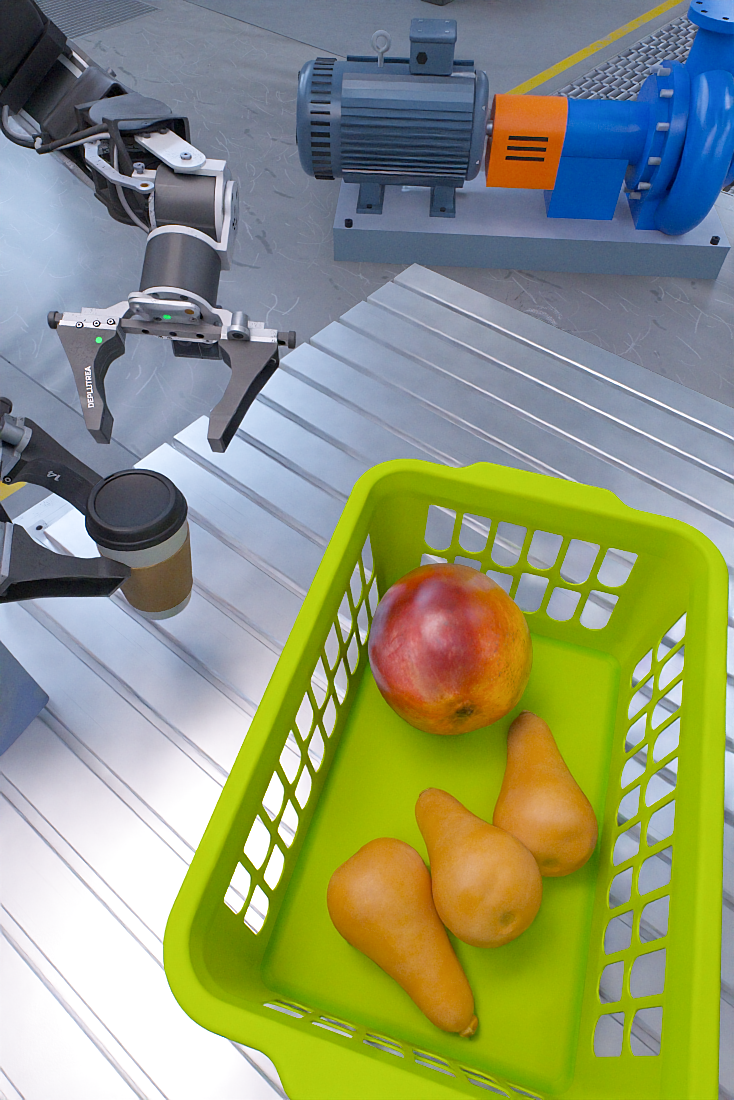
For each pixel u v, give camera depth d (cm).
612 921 49.6
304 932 48.8
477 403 80.3
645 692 60.7
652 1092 34.9
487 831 45.4
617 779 53.2
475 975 47.4
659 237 216.6
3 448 46.9
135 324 53.8
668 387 82.1
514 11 356.0
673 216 204.1
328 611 48.4
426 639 47.6
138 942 48.7
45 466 49.3
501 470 54.4
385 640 49.5
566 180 213.5
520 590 65.6
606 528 52.7
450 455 75.5
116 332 52.8
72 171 64.2
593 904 49.9
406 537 59.2
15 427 46.9
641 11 357.5
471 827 46.3
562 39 335.3
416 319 89.1
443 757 56.1
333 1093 32.1
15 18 54.7
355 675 58.0
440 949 44.8
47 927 49.1
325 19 347.5
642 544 52.6
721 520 71.6
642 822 46.3
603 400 80.8
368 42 331.1
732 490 73.0
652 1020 46.3
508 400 80.6
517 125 202.9
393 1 362.7
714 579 48.7
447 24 192.9
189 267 52.9
